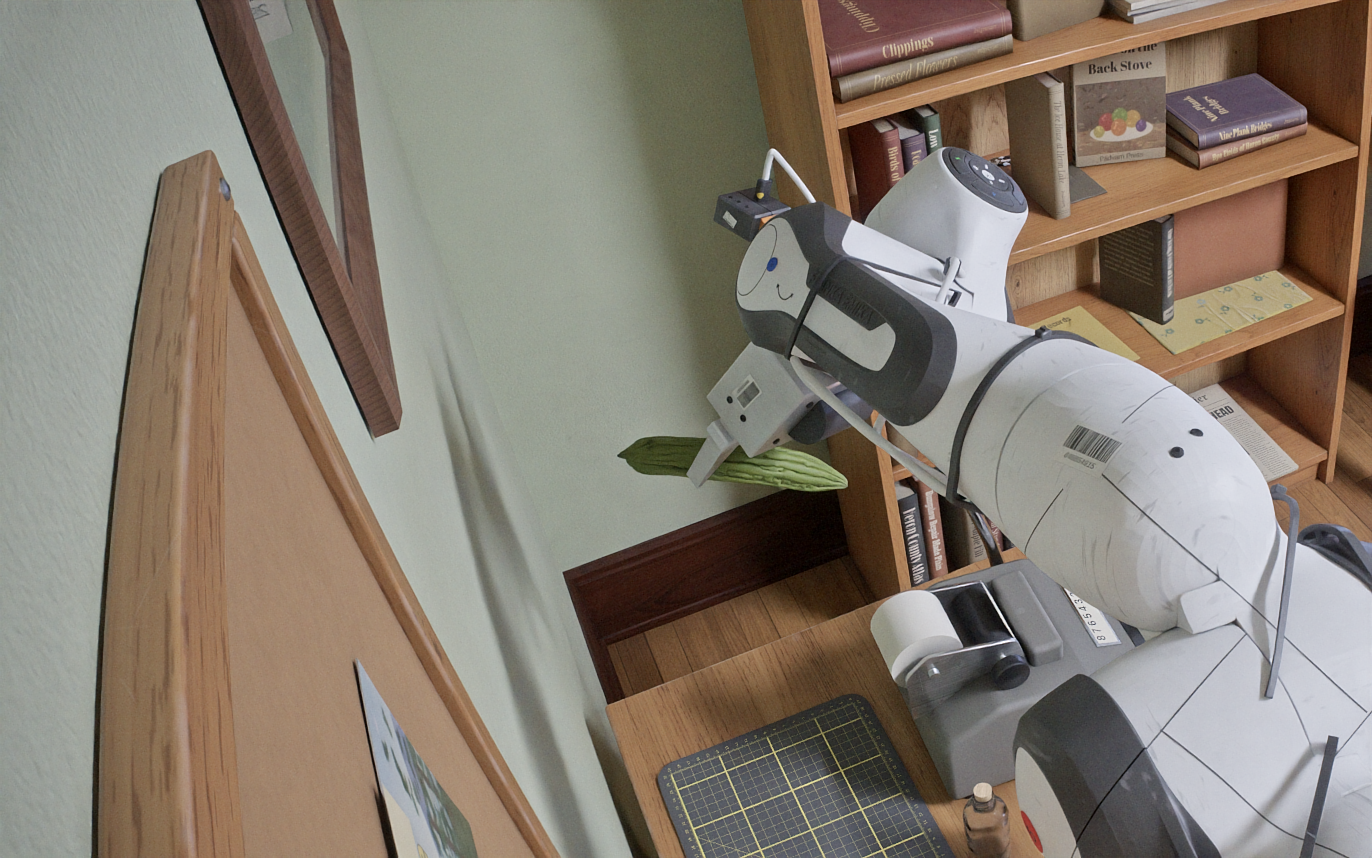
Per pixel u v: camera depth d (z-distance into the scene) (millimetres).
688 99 1880
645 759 1280
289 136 480
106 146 268
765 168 1009
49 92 233
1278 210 2252
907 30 1656
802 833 1195
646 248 2000
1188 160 2032
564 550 2281
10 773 138
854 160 1882
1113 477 561
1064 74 2076
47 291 206
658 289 2053
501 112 1770
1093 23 1785
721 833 1203
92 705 172
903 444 2037
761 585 2489
